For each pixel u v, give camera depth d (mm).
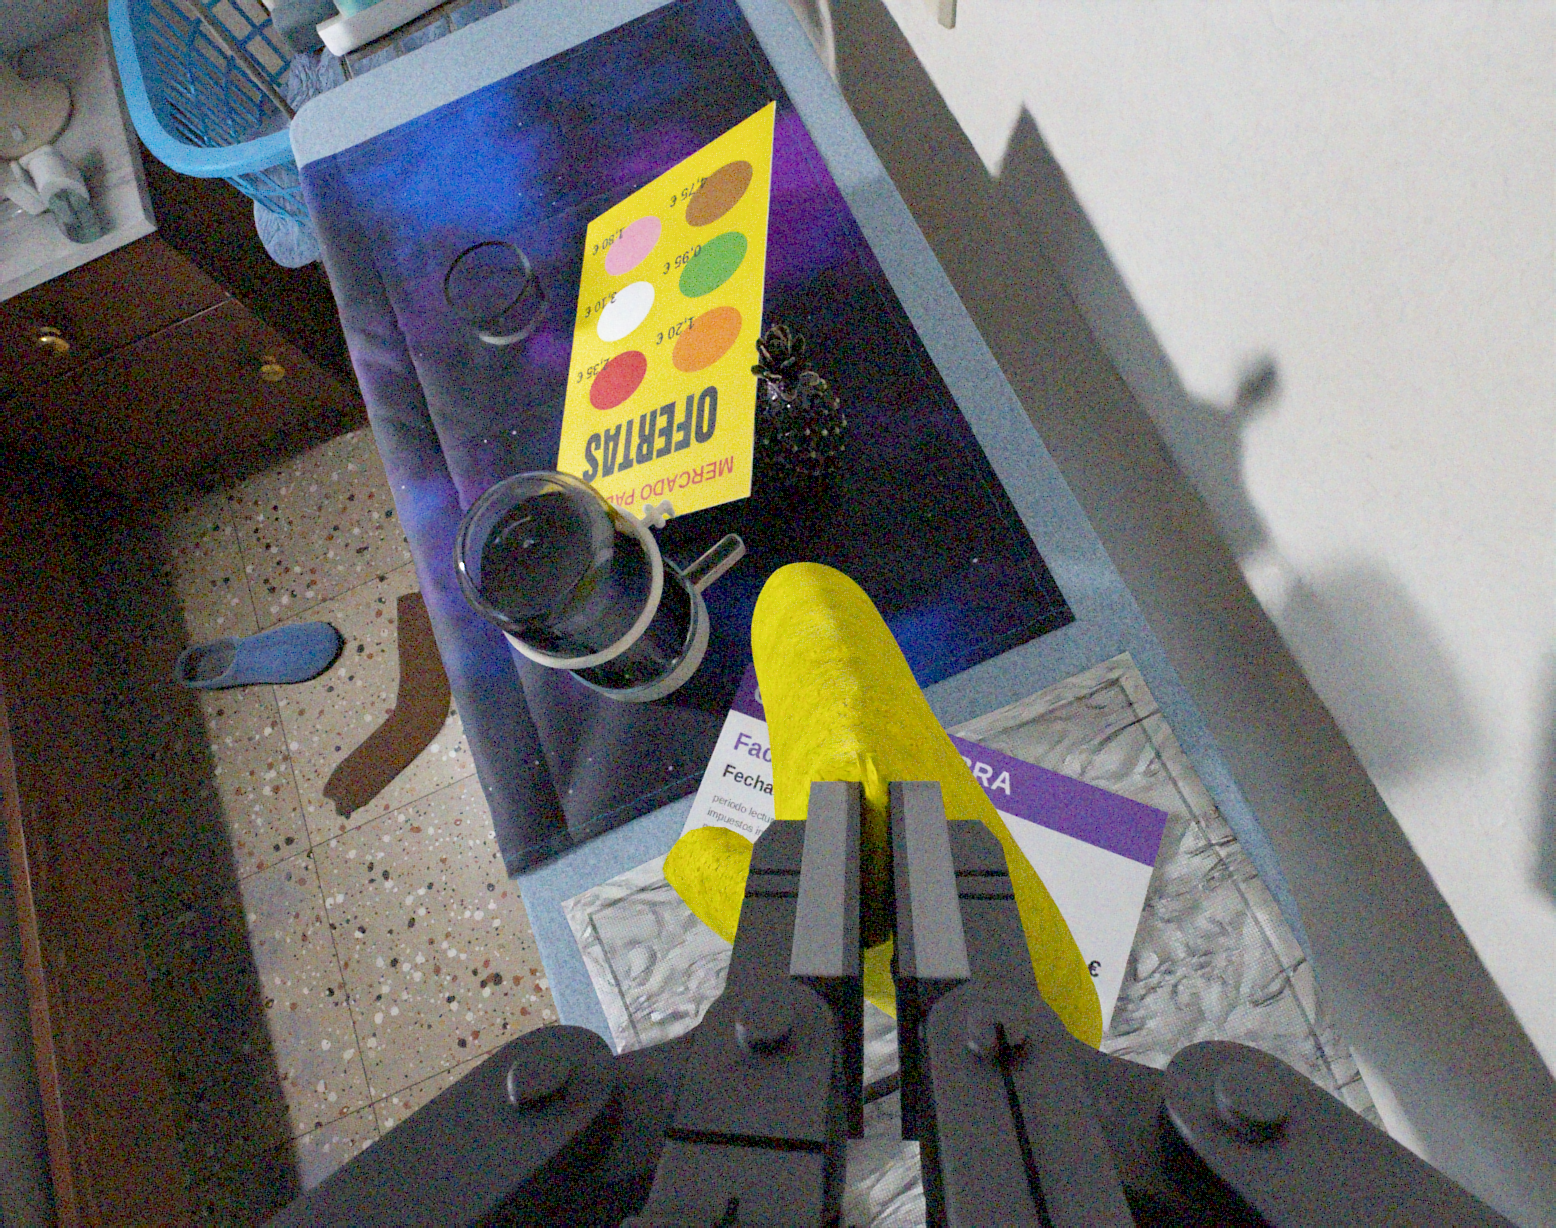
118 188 1008
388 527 1474
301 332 1292
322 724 1394
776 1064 69
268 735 1401
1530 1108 383
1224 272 337
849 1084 84
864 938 112
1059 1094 65
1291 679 421
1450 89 220
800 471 385
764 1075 68
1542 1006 344
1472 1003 391
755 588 430
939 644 411
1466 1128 447
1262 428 357
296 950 1303
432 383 486
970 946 87
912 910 86
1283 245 300
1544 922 321
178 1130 1255
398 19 558
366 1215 59
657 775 412
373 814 1344
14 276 992
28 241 1004
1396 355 273
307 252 982
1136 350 428
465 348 490
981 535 423
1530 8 194
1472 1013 395
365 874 1320
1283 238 299
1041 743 393
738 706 414
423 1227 58
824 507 437
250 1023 1282
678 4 537
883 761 113
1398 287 261
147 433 1286
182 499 1542
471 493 465
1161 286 383
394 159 533
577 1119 65
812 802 106
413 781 1349
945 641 411
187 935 1330
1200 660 512
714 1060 69
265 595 1470
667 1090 73
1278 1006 354
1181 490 445
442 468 471
